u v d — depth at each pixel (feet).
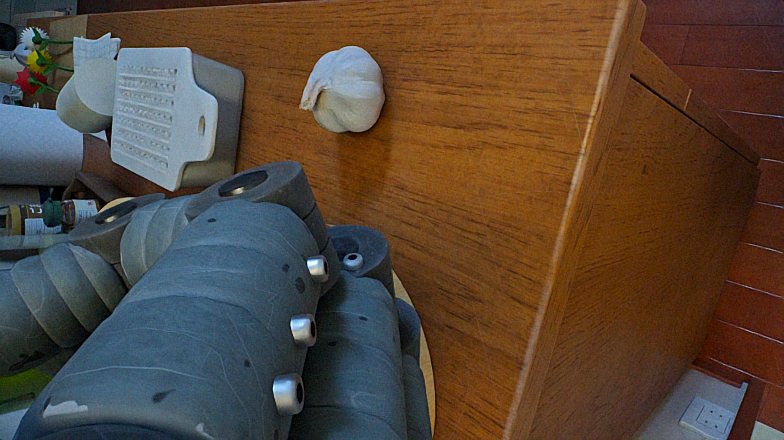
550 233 0.702
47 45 2.715
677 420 2.194
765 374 2.724
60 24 2.762
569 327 0.903
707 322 2.768
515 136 0.741
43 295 0.168
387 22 0.930
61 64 2.742
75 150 2.393
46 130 2.308
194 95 1.129
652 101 0.899
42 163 2.309
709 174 1.532
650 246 1.203
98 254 0.180
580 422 1.174
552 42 0.698
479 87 0.786
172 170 1.220
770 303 2.708
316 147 1.086
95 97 1.608
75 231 0.189
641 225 1.083
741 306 2.804
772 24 2.692
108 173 2.137
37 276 0.170
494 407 0.769
